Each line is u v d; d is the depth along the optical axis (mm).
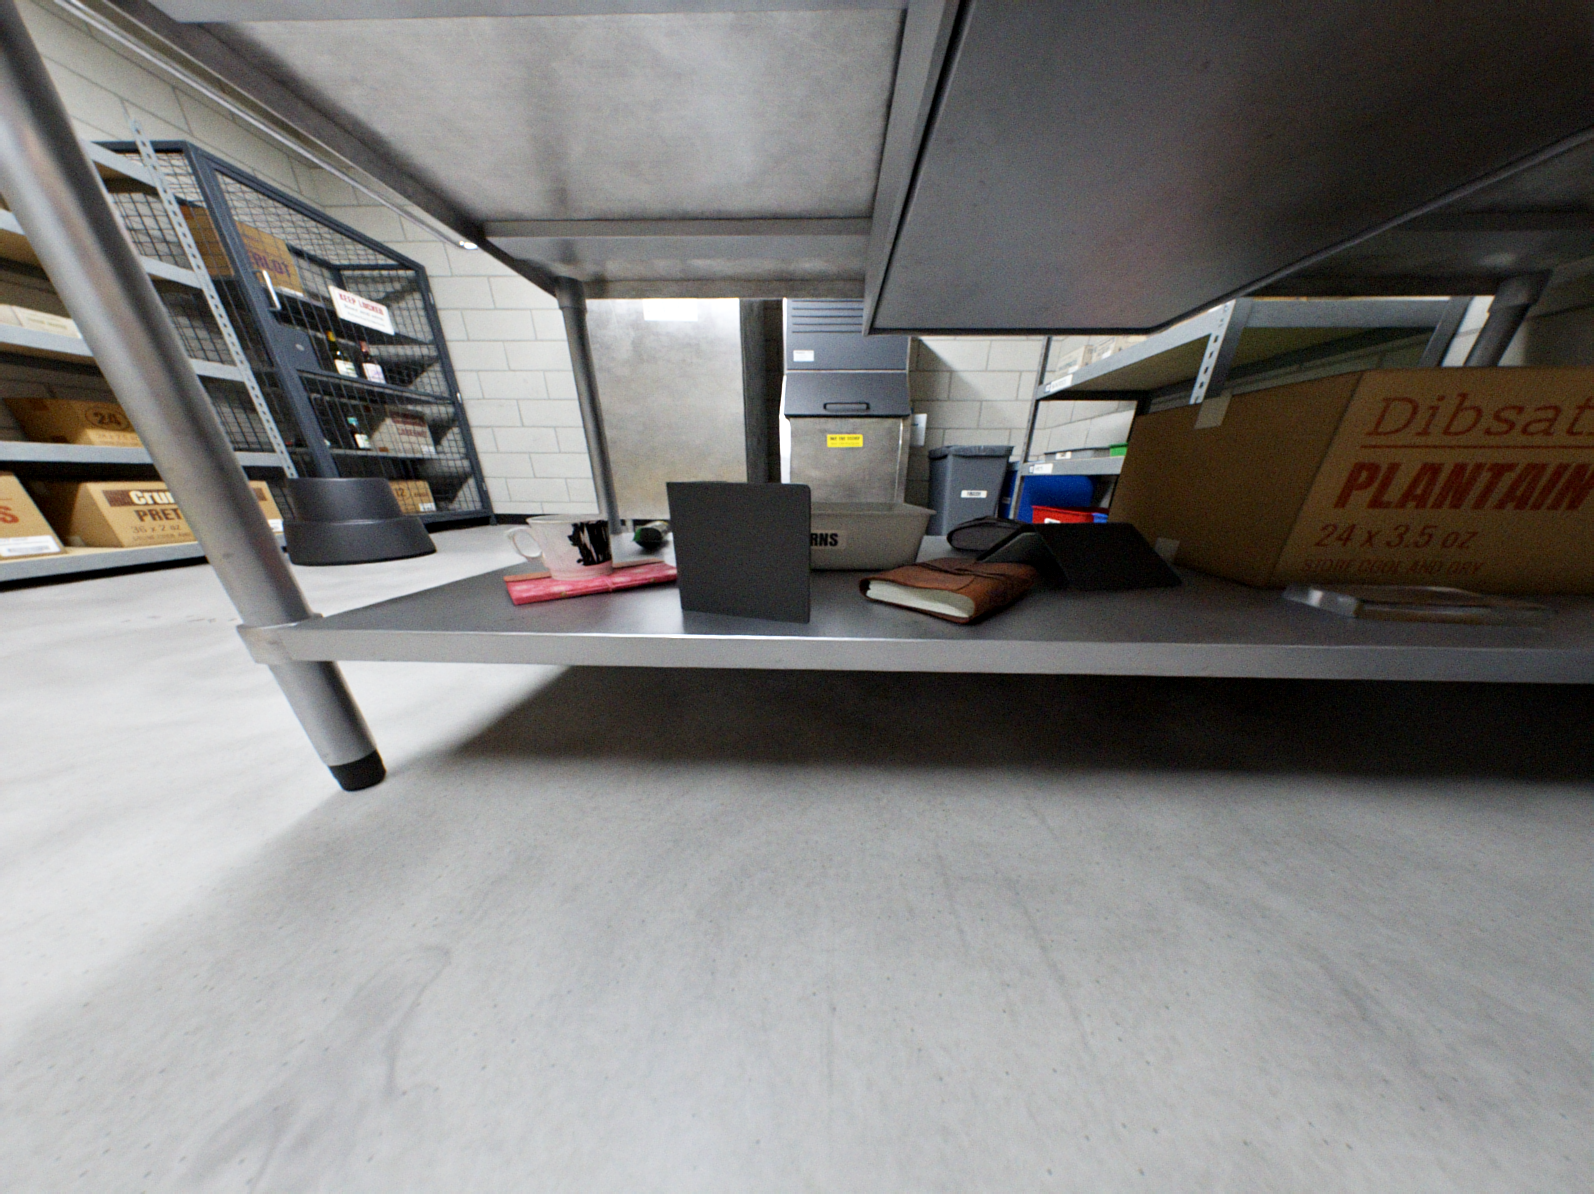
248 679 704
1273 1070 245
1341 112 294
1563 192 577
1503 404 440
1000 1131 222
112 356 295
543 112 461
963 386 2564
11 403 1416
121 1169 208
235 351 1654
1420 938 317
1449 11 231
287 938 311
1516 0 225
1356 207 396
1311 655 352
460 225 641
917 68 293
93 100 1591
